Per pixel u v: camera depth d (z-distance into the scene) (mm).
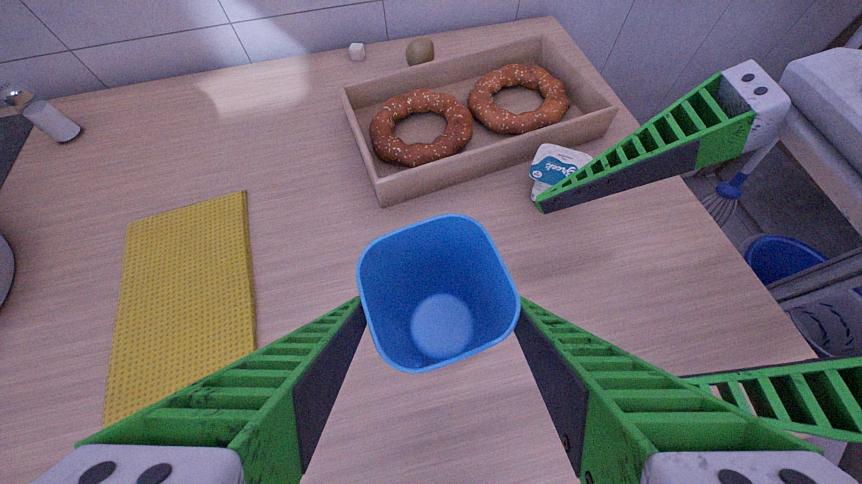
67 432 292
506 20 609
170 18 488
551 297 342
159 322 337
